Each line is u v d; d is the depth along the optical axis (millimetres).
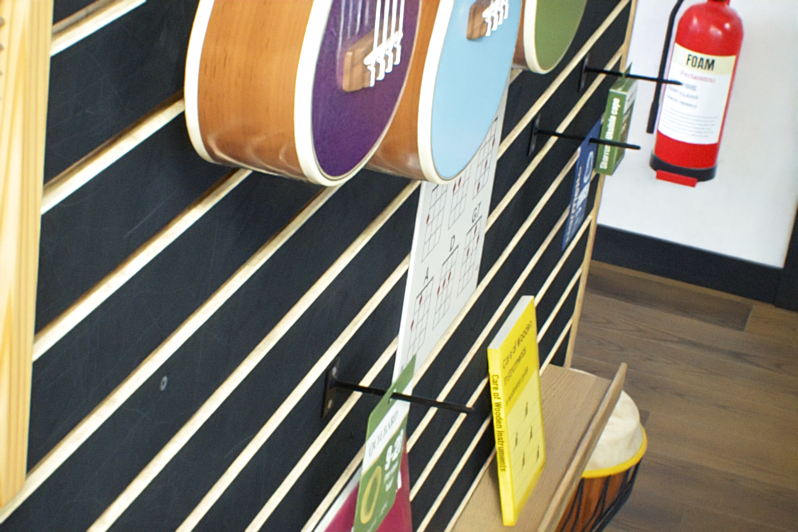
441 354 1850
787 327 4451
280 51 880
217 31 888
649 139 4509
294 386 1382
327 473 1537
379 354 1607
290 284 1310
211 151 926
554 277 2395
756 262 4530
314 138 901
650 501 3674
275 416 1372
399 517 1726
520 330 2153
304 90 880
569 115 2239
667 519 3623
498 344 2083
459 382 1971
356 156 973
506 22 1240
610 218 4610
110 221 979
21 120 757
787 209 4470
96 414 1040
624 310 4418
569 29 1447
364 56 930
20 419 826
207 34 889
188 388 1159
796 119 4387
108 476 1065
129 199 996
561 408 2409
